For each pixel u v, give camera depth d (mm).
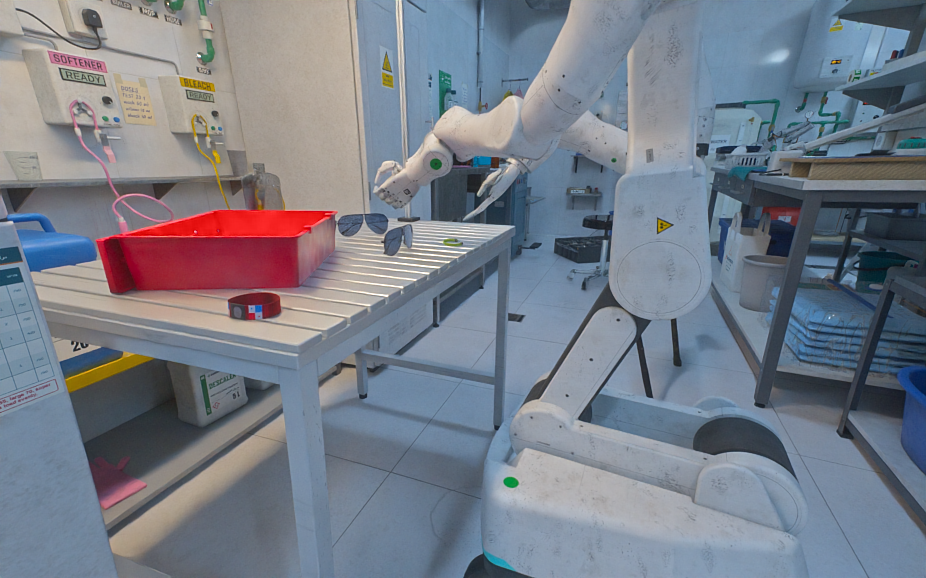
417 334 2348
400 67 1355
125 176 1520
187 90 1590
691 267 714
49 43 1317
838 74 4002
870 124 1773
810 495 1353
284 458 1480
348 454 1494
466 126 877
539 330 2551
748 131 4185
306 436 564
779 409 1791
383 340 2011
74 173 1394
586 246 4263
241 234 1016
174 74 1636
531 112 664
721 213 4389
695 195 684
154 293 700
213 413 1587
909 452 1369
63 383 593
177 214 1693
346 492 1330
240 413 1646
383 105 1792
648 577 745
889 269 2524
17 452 561
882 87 2455
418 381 1967
